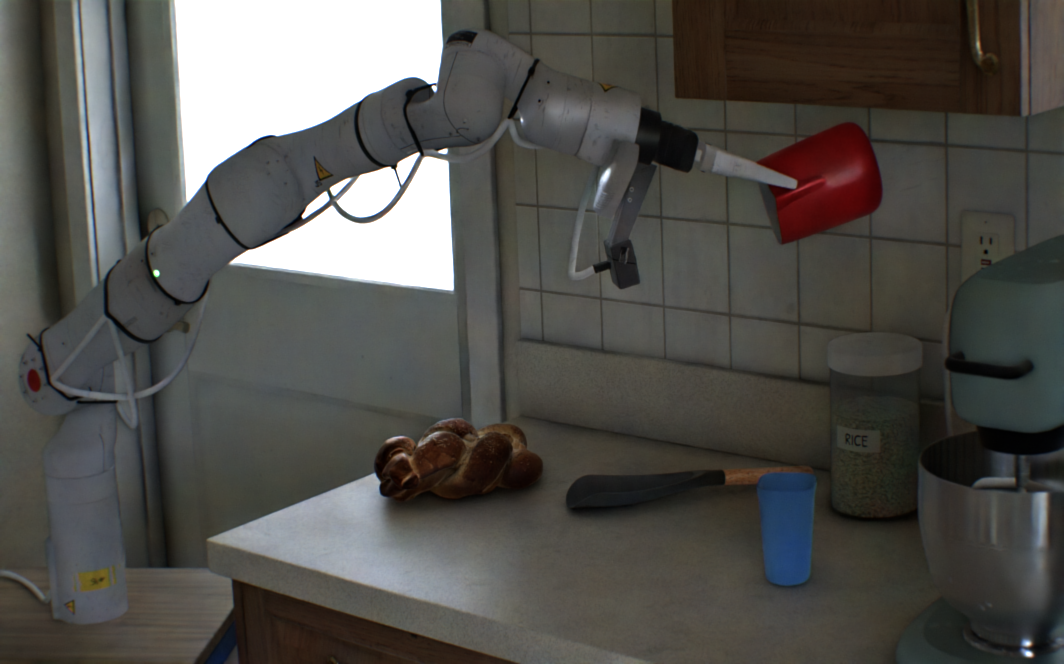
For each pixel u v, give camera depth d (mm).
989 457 1848
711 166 1871
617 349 2627
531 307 2714
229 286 3289
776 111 2396
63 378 2262
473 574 2133
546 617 1998
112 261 3385
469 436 2435
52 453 2322
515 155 2684
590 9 2556
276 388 3257
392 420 3095
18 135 3347
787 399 2445
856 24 1947
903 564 2088
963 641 1771
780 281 2436
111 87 3346
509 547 2213
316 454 3221
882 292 2342
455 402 2989
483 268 2750
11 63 3319
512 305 2747
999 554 1671
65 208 3399
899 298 2328
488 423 2796
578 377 2663
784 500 2015
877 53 1932
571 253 1969
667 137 1898
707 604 2009
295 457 3257
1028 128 2177
